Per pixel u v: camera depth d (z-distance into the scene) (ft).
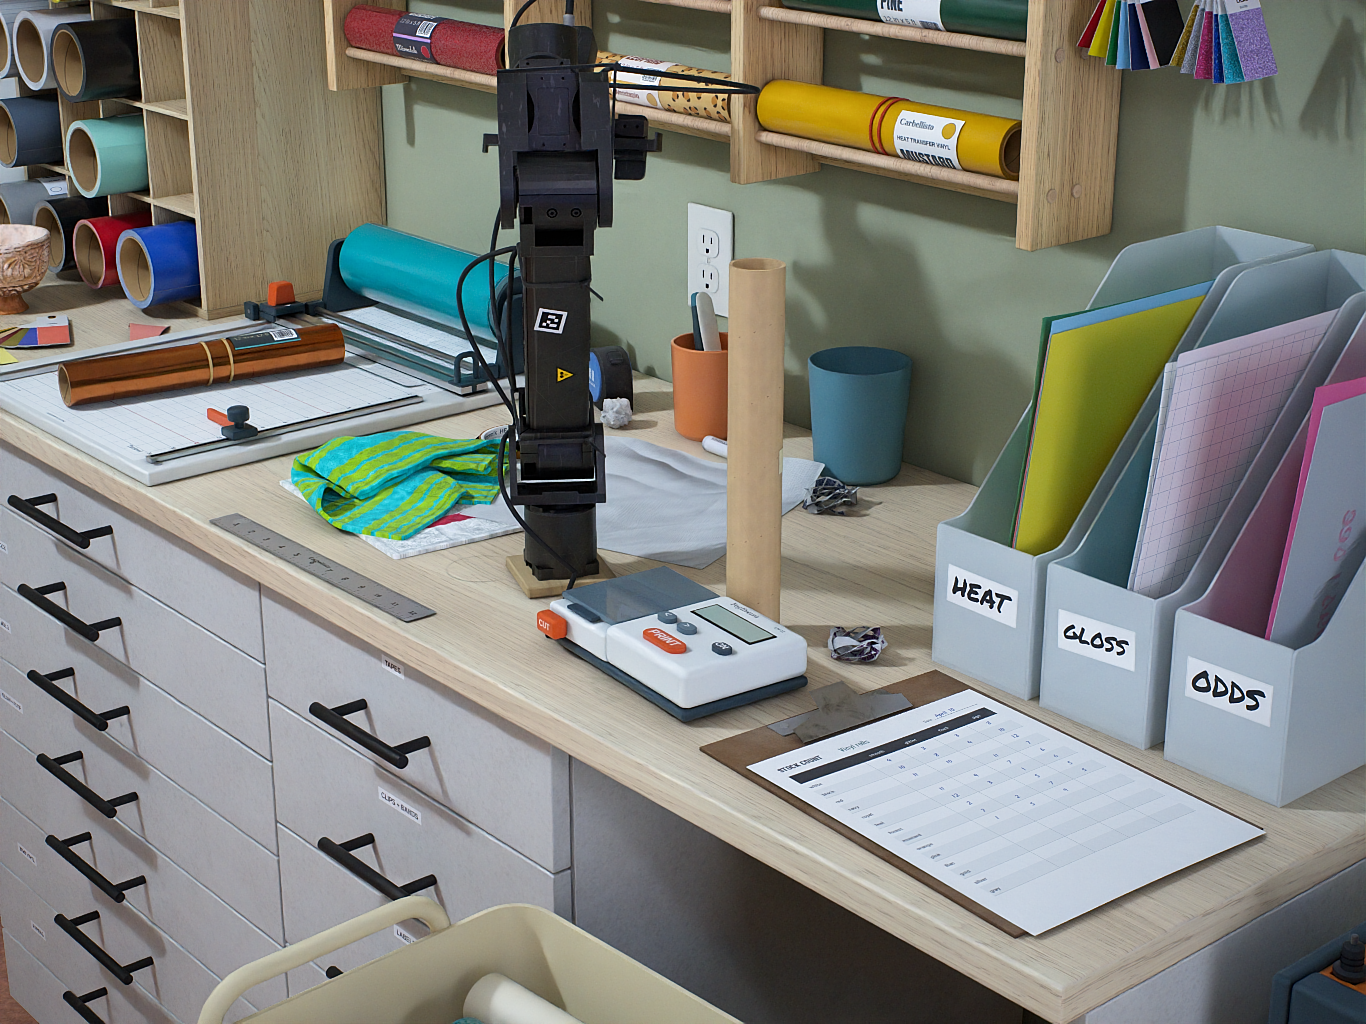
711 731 5.228
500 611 5.926
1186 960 4.446
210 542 6.547
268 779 6.768
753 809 4.856
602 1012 5.223
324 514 6.493
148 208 9.340
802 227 7.251
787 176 7.022
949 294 6.807
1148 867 4.583
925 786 4.937
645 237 7.897
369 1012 5.114
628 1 7.677
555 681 5.498
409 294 8.216
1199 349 4.875
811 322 7.320
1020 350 6.632
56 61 8.837
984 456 6.846
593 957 5.196
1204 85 5.911
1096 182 6.153
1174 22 5.687
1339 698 4.907
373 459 6.761
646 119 6.776
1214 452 5.078
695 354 7.174
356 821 6.384
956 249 6.742
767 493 5.565
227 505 6.719
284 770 6.669
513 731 5.614
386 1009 5.150
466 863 5.948
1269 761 4.854
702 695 5.248
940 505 6.719
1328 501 4.758
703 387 7.210
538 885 5.688
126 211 9.277
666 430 7.422
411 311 8.327
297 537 6.459
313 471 6.856
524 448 5.959
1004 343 6.676
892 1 6.295
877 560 6.283
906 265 6.922
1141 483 5.383
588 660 5.570
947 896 4.488
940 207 6.754
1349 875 4.802
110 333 8.583
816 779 4.963
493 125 8.460
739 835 4.852
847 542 6.419
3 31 9.459
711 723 5.269
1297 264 5.576
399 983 5.158
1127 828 4.744
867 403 6.754
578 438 5.947
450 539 6.405
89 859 8.061
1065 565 5.268
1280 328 5.063
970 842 4.690
